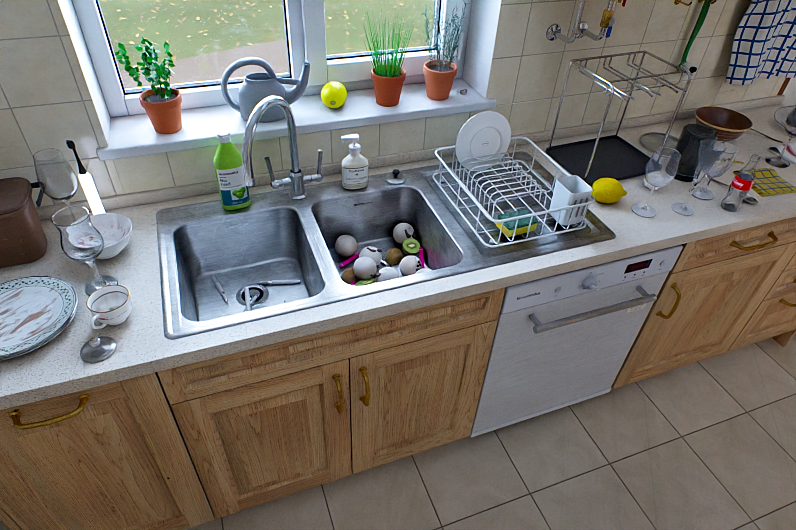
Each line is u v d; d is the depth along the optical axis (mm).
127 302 1149
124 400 1186
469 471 1905
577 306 1592
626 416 2104
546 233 1487
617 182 1571
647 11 1716
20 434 1134
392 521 1763
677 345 2009
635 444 2013
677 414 2121
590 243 1457
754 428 2088
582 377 1902
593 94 1854
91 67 1387
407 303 1273
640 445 2011
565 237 1482
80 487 1310
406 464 1915
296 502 1797
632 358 1940
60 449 1202
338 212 1607
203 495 1520
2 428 1113
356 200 1605
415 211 1664
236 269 1588
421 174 1686
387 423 1629
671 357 2075
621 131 1972
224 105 1596
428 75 1632
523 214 1473
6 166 1334
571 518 1795
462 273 1345
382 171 1694
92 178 1428
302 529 1732
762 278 1918
